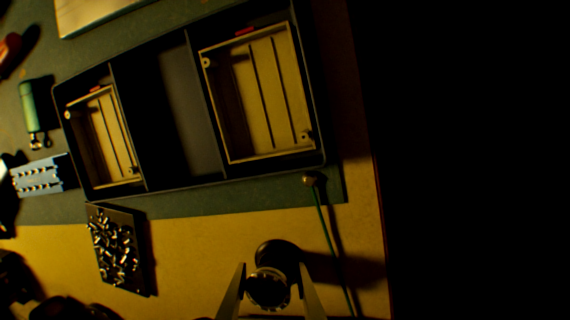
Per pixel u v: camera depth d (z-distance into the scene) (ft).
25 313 1.415
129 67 0.786
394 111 3.355
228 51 0.668
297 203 0.764
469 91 3.063
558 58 2.652
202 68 0.659
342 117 0.681
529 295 3.390
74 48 0.846
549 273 3.235
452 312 3.784
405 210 3.617
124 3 0.714
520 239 3.273
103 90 0.756
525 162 3.054
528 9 2.637
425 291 3.817
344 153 0.702
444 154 3.318
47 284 1.285
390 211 3.676
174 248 0.939
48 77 0.910
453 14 2.908
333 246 0.774
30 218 1.160
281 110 0.669
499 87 2.955
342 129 0.688
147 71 0.775
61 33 0.800
